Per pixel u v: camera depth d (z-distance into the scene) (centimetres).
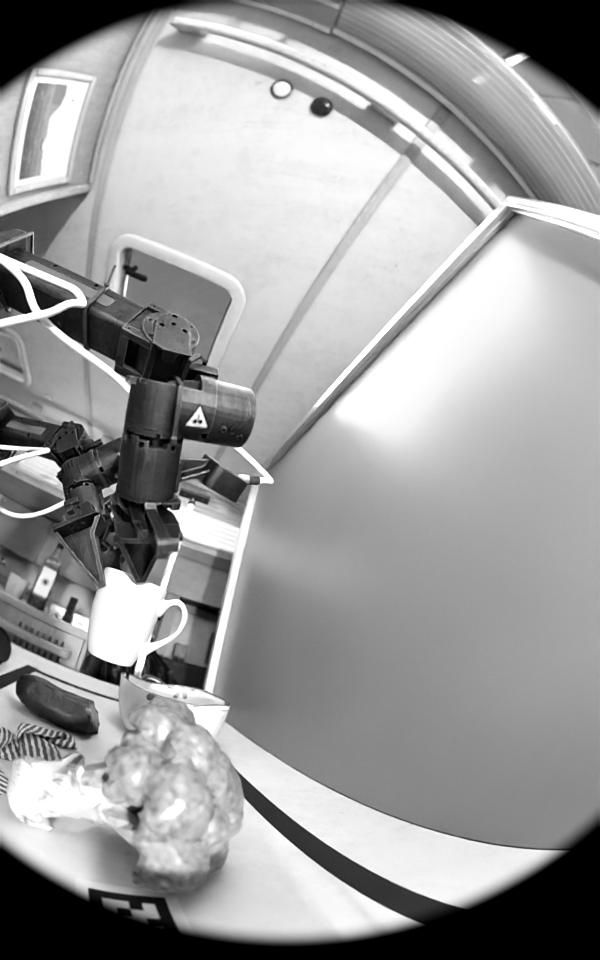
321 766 31.4
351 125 44.4
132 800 8.7
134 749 11.3
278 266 80.8
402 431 53.7
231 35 21.4
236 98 40.1
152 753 11.8
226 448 156.1
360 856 11.5
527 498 26.4
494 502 30.4
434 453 43.6
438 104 33.9
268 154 53.5
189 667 150.8
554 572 20.5
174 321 25.0
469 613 27.2
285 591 67.9
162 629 160.3
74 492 33.1
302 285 85.0
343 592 49.2
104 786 8.6
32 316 16.6
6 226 62.0
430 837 12.9
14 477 149.7
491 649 22.7
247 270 82.8
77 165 46.1
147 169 56.0
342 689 37.6
